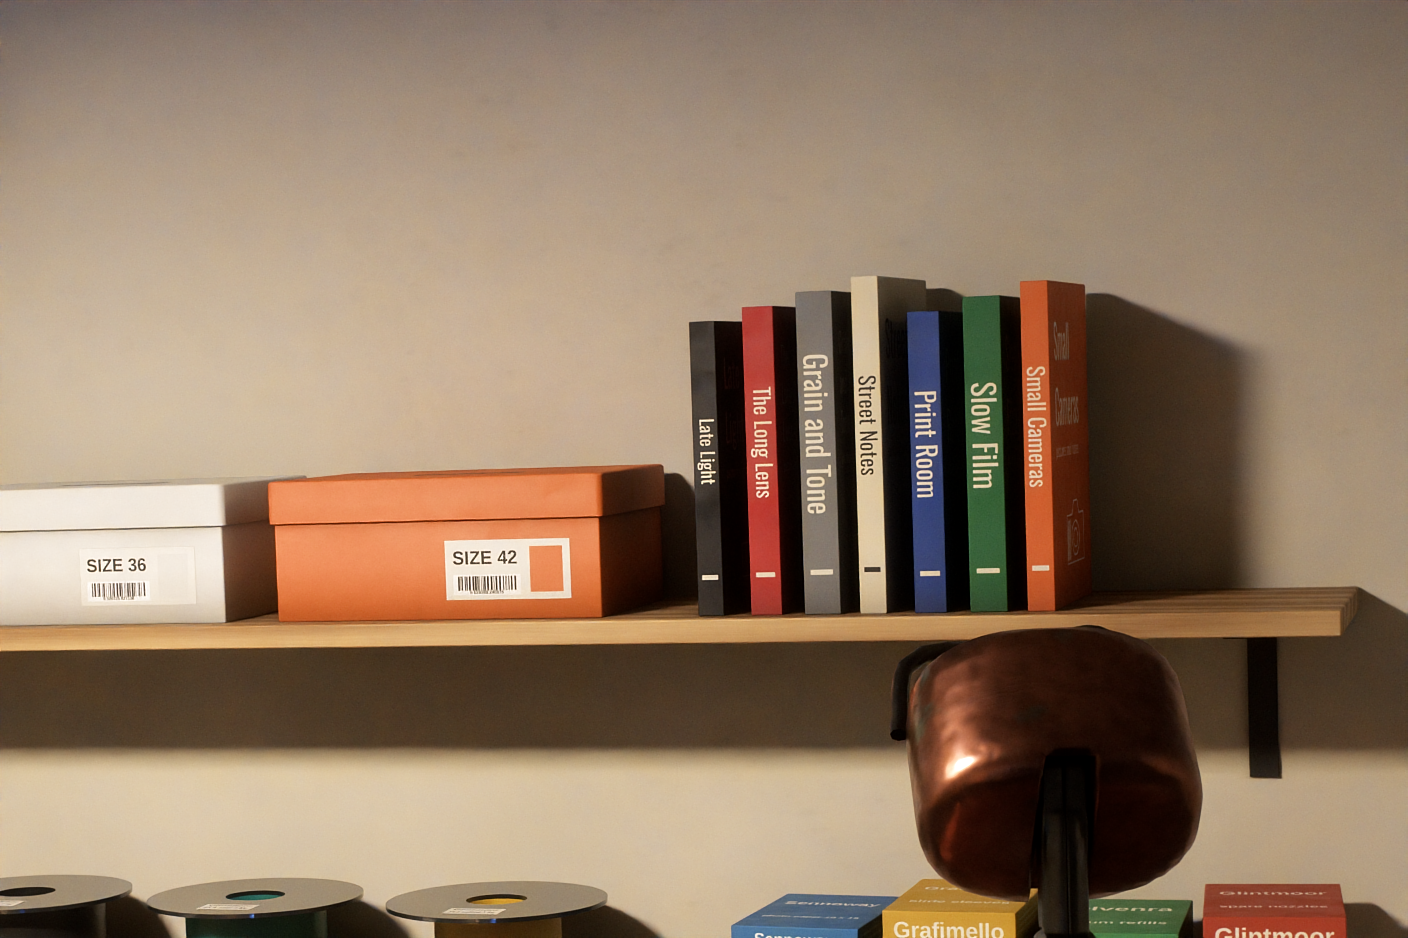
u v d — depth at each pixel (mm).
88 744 2964
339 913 2898
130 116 2890
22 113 2924
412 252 2815
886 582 2483
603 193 2753
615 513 2583
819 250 2697
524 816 2831
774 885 2763
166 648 2655
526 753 2825
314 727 2889
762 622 2486
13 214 2937
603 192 2753
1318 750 2603
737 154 2712
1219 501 2609
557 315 2777
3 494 2718
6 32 2922
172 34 2869
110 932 2975
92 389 2928
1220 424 2603
